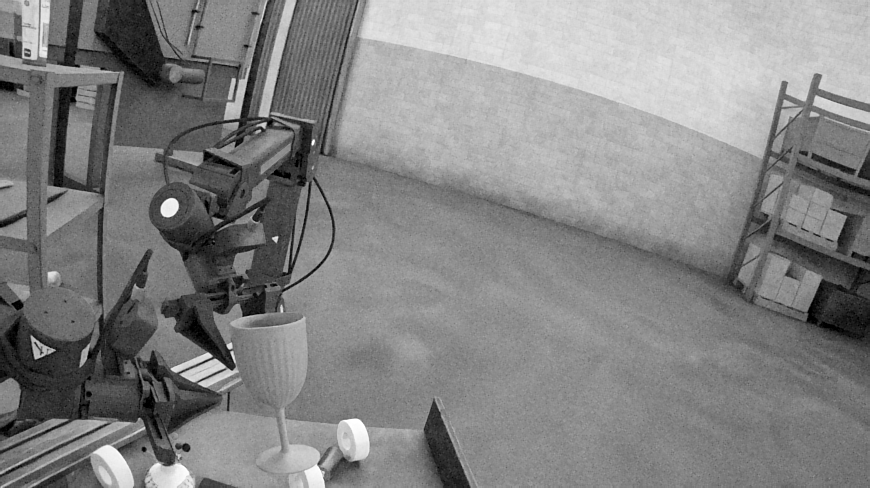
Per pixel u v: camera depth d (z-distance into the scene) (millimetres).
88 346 314
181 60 4172
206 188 573
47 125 797
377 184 7265
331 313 2963
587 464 2070
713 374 3395
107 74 1051
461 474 677
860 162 5406
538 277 4771
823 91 5323
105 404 339
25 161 4130
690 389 3057
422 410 2240
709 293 6090
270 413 1921
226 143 634
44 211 855
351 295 3293
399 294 3520
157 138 4260
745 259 7038
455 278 4146
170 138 4444
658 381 3090
